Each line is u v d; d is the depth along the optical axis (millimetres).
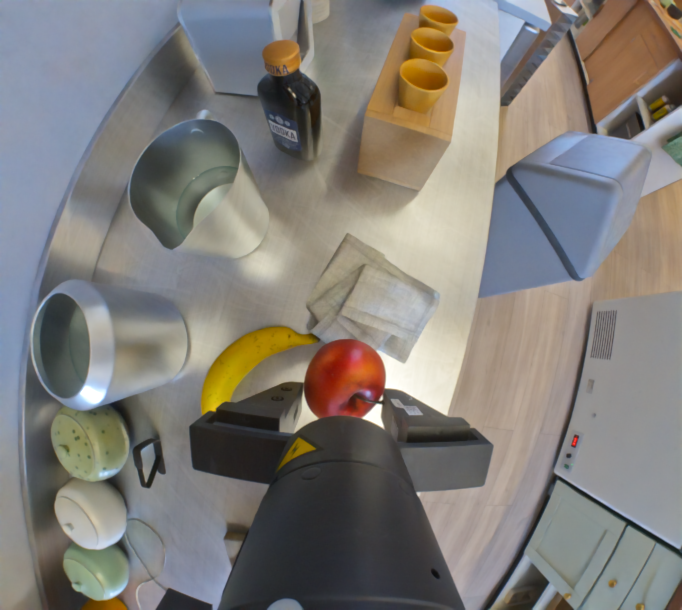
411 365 286
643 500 560
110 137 231
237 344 242
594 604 473
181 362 259
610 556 561
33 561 135
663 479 524
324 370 181
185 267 282
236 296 283
